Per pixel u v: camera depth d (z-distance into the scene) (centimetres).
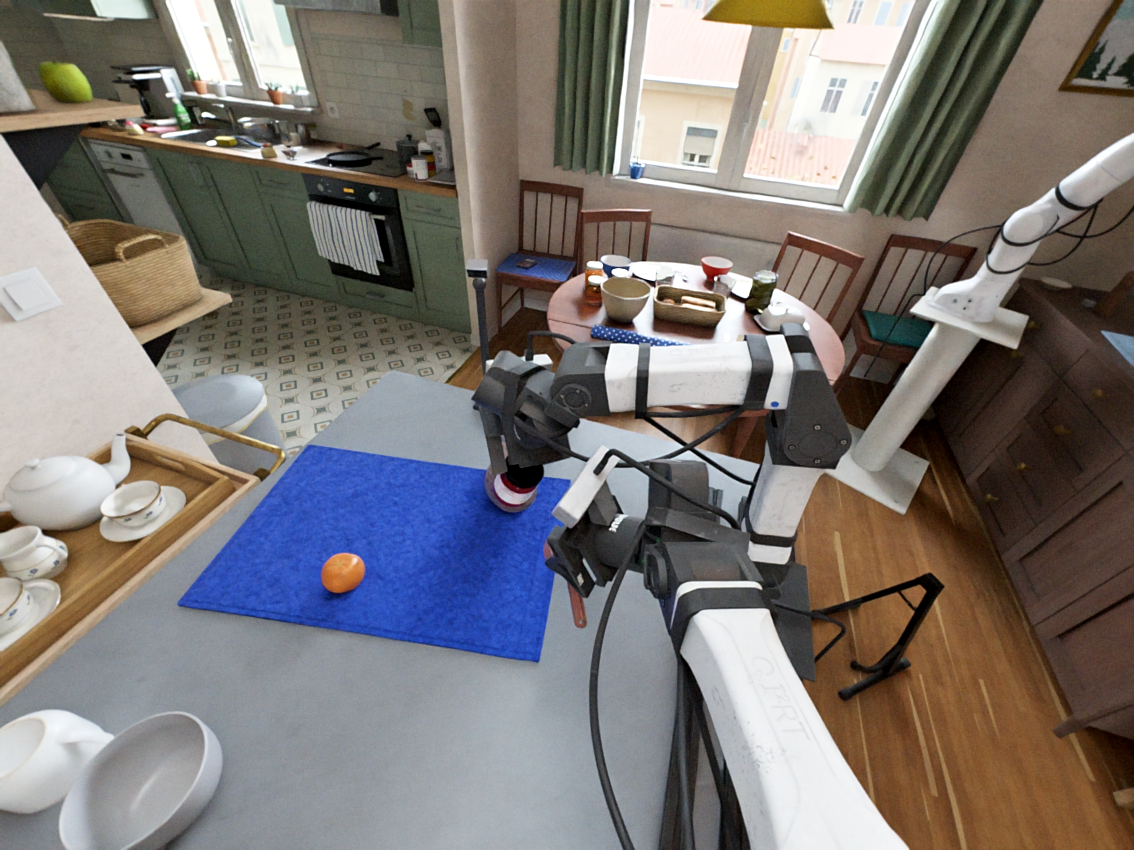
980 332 160.5
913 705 142.6
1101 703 123.9
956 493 214.0
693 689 35.2
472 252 248.2
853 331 248.5
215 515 89.7
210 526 81.2
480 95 215.5
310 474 91.1
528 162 268.9
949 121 194.0
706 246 258.0
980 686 148.2
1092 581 134.8
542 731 60.5
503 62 227.4
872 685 144.6
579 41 209.1
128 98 300.7
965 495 213.3
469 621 70.7
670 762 57.9
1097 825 122.6
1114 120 186.6
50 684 61.2
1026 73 186.2
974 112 192.4
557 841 52.4
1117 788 129.3
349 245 263.5
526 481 67.9
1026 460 171.6
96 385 101.2
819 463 47.0
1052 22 176.0
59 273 90.9
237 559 76.2
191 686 62.0
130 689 61.3
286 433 217.1
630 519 48.0
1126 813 125.0
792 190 235.3
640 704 63.7
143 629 67.2
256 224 288.7
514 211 282.1
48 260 88.9
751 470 100.2
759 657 27.9
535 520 85.9
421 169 233.7
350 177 243.4
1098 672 127.5
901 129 202.4
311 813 53.0
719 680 28.0
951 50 177.8
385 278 278.9
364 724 59.9
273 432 167.2
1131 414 136.2
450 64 195.3
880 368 278.6
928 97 187.7
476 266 87.3
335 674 64.2
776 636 29.8
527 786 56.0
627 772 57.7
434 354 276.3
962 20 174.0
